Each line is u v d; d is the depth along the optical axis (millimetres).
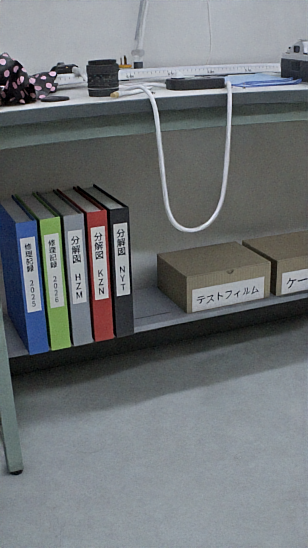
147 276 1925
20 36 1548
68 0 1555
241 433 1597
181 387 1802
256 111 1364
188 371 1879
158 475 1463
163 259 1790
